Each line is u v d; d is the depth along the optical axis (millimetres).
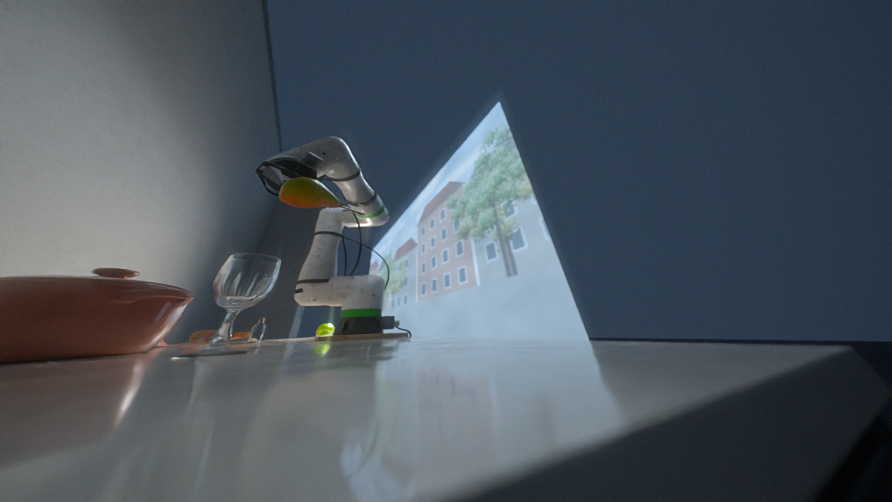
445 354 197
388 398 77
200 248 1505
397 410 65
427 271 5231
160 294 383
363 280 839
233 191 1753
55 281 332
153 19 802
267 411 69
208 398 86
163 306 410
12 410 81
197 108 1133
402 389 87
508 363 137
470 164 4633
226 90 1326
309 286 828
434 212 5700
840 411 93
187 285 1469
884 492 91
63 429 61
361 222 1008
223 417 65
